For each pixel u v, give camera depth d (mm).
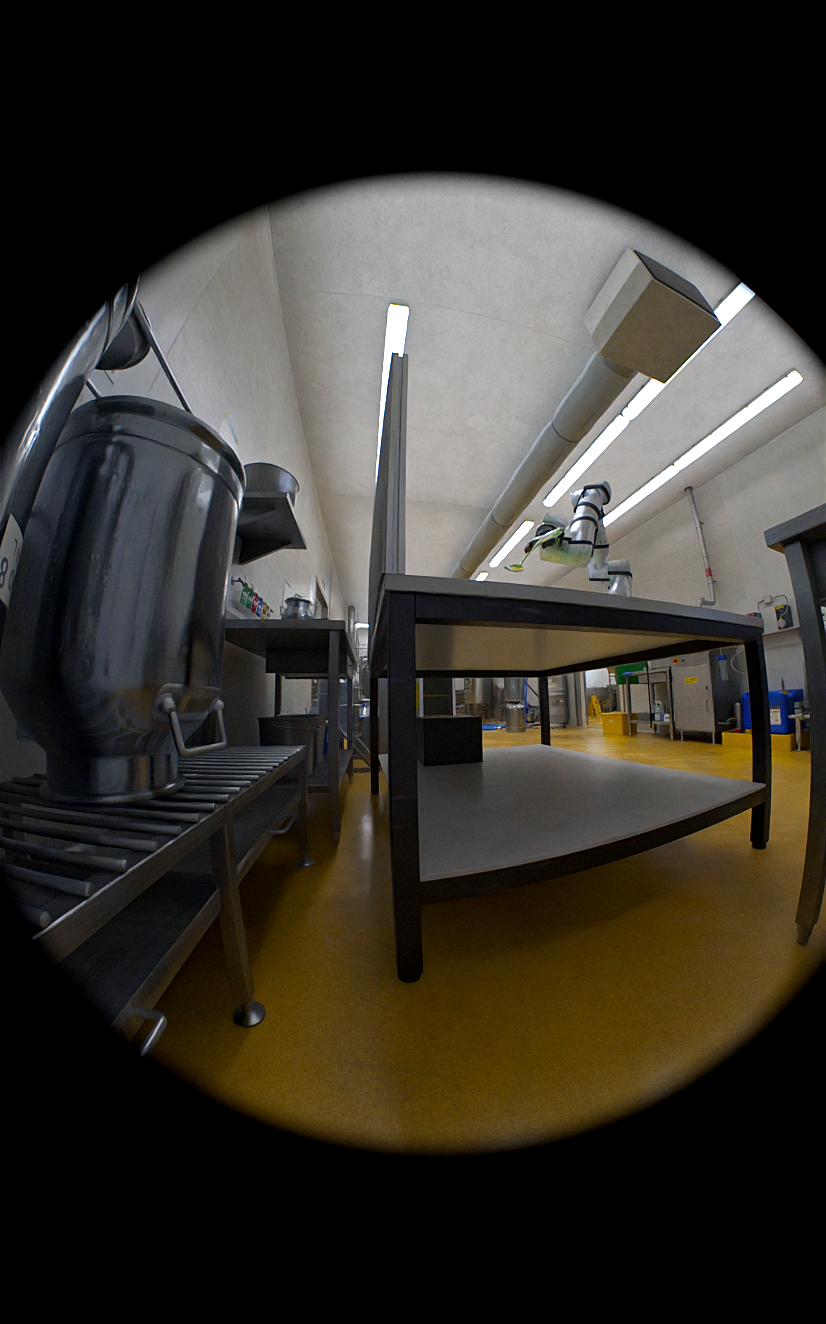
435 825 805
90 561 299
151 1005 196
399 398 665
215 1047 311
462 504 4159
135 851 249
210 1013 375
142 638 345
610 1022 375
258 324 1329
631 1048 315
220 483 458
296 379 2175
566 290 1496
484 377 2271
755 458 2629
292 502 1509
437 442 3036
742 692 3047
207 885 401
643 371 1633
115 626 319
